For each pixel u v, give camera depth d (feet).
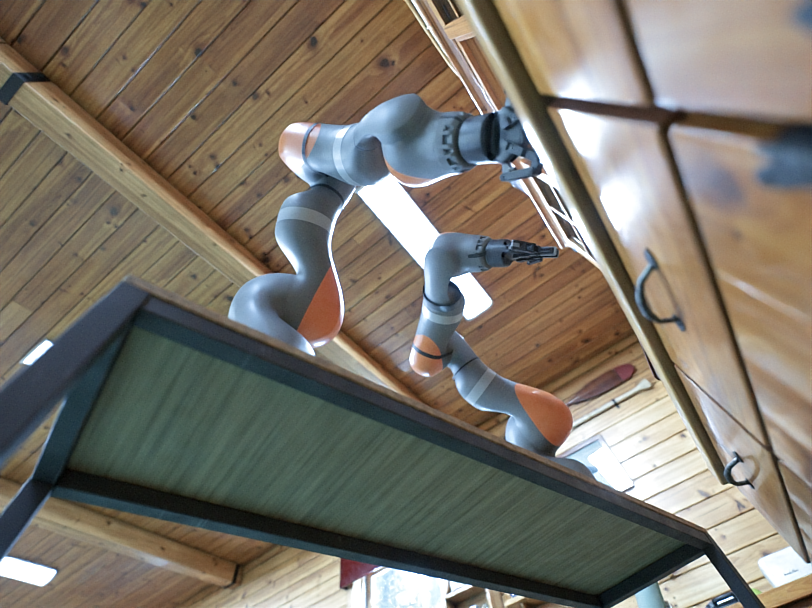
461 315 3.914
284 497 2.118
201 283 7.970
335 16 5.955
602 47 0.791
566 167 1.454
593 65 0.864
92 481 1.803
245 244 7.664
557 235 5.876
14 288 7.517
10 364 8.374
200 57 6.004
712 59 0.572
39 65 5.801
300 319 2.680
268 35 5.971
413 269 8.438
